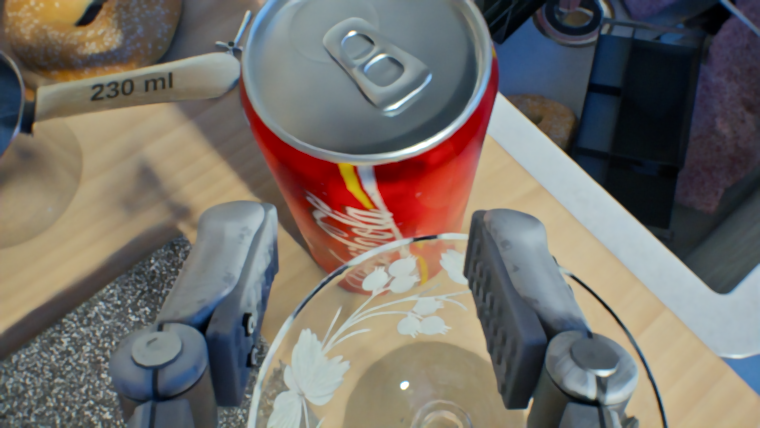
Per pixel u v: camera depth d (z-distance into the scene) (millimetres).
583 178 270
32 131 213
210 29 286
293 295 233
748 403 212
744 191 511
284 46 139
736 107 474
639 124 481
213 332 74
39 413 205
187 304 78
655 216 459
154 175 256
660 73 488
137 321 217
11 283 239
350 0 144
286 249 241
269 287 103
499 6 521
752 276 250
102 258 242
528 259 91
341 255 185
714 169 475
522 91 558
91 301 224
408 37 139
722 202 508
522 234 97
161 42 267
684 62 487
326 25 141
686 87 481
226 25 286
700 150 469
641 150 475
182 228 246
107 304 221
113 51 256
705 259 383
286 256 240
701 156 469
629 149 477
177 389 67
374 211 143
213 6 291
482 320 96
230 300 80
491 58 132
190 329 73
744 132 465
